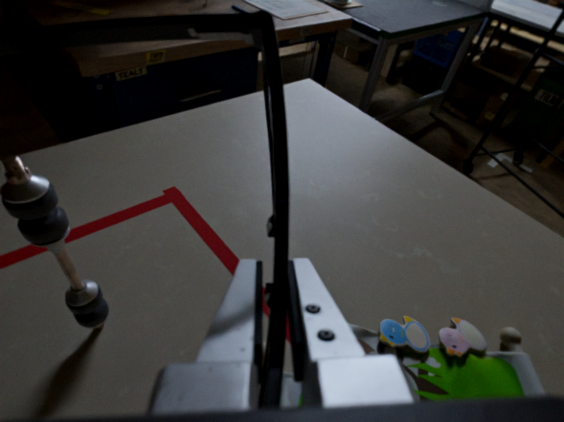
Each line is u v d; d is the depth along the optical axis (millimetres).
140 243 500
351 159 722
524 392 409
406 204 645
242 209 576
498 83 3558
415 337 443
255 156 683
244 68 1056
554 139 2410
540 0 2910
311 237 554
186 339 413
